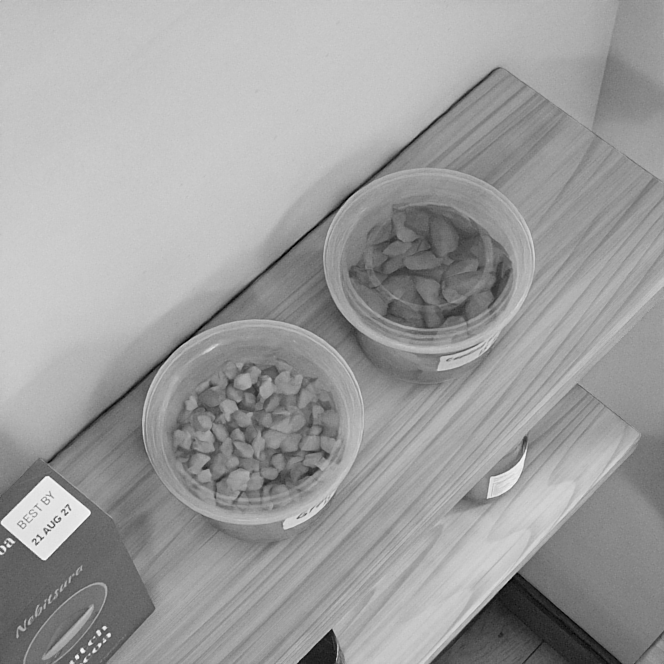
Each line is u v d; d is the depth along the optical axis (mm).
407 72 918
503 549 1206
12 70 630
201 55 731
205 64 739
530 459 1241
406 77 921
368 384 903
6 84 633
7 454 850
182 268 863
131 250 804
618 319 918
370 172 973
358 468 878
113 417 899
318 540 859
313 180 917
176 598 846
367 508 866
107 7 650
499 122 988
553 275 934
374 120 927
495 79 1005
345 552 855
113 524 715
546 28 1039
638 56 1139
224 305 938
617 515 1806
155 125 741
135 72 698
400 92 929
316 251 948
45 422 859
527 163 973
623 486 1731
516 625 2356
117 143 726
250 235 901
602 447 1244
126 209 773
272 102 815
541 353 909
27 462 875
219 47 739
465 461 878
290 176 890
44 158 688
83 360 845
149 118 733
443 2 892
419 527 863
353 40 838
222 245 882
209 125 780
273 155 856
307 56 811
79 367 847
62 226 737
